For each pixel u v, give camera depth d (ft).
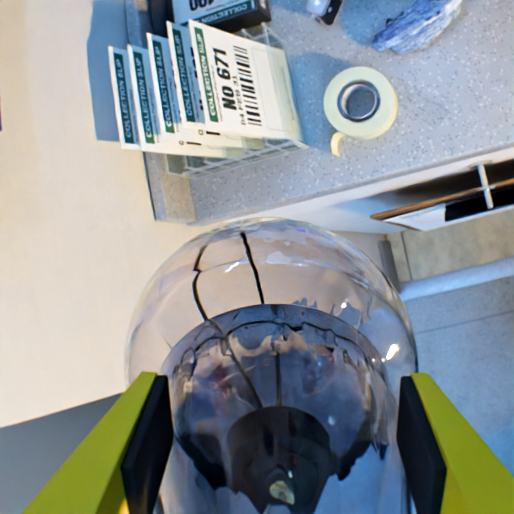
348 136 1.734
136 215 1.620
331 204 2.166
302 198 1.782
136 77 1.506
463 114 1.649
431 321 4.484
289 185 1.767
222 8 1.871
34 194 1.248
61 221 1.315
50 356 1.153
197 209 1.841
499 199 1.985
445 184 2.316
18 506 2.927
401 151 1.687
